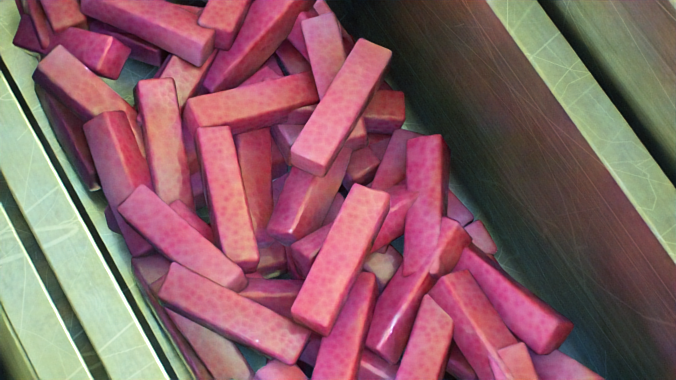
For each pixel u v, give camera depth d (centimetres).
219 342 50.4
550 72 47.3
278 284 51.5
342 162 52.9
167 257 51.1
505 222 54.5
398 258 52.6
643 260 46.3
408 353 49.5
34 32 56.2
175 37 54.1
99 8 54.9
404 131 54.9
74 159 55.5
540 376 50.0
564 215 49.9
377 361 50.7
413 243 51.4
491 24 48.8
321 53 53.9
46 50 55.5
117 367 42.9
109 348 43.1
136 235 52.4
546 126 48.4
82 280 44.0
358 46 52.5
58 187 45.3
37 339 43.2
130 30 54.9
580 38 47.7
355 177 54.3
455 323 49.9
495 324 49.8
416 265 51.0
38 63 57.0
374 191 50.1
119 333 43.3
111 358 43.0
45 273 54.9
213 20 54.2
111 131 52.9
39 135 56.9
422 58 55.0
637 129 47.0
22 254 44.3
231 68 55.4
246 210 51.6
